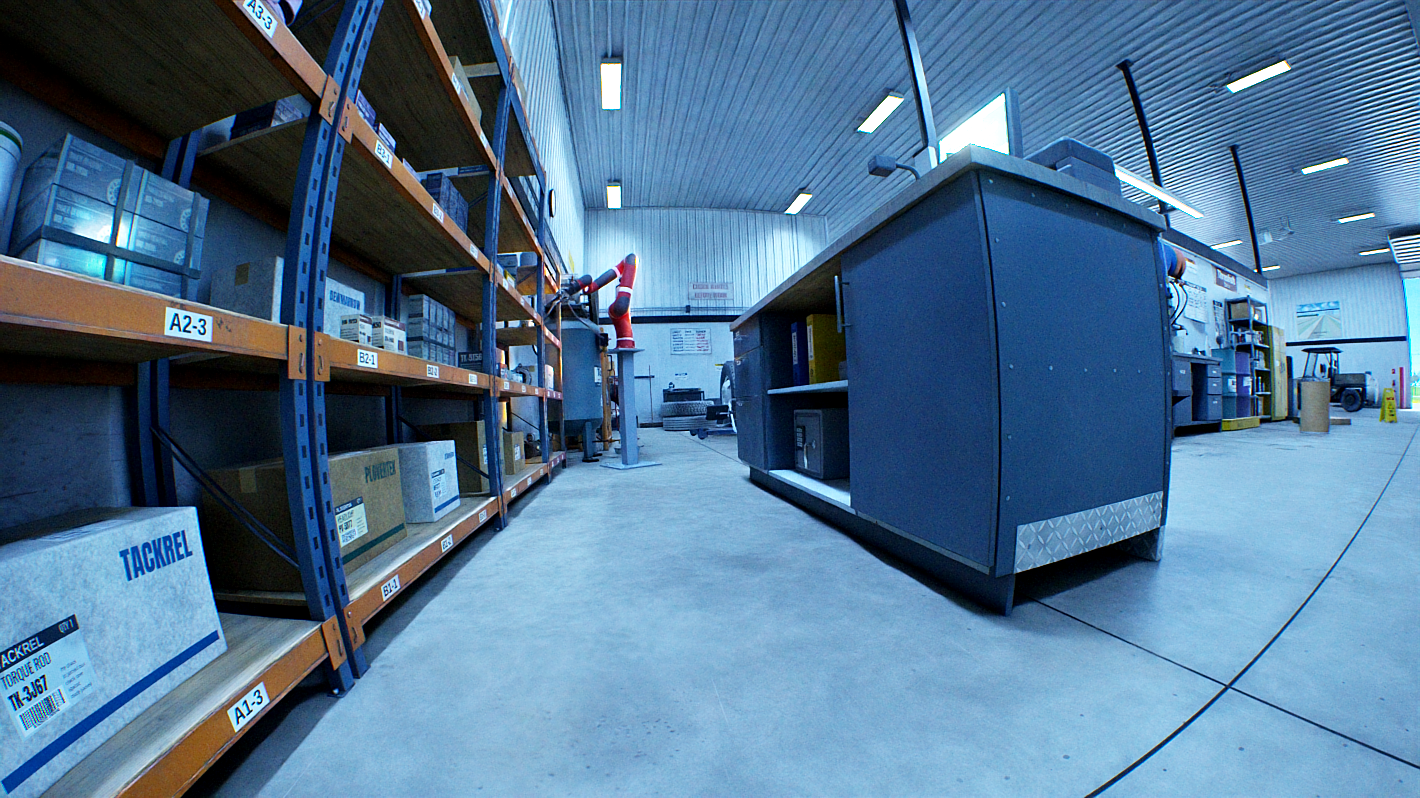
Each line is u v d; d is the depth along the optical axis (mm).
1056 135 7081
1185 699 465
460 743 536
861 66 5935
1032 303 833
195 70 329
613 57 5538
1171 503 1511
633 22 4870
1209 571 848
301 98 888
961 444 921
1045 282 840
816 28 5123
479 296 2169
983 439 853
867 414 1320
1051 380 852
